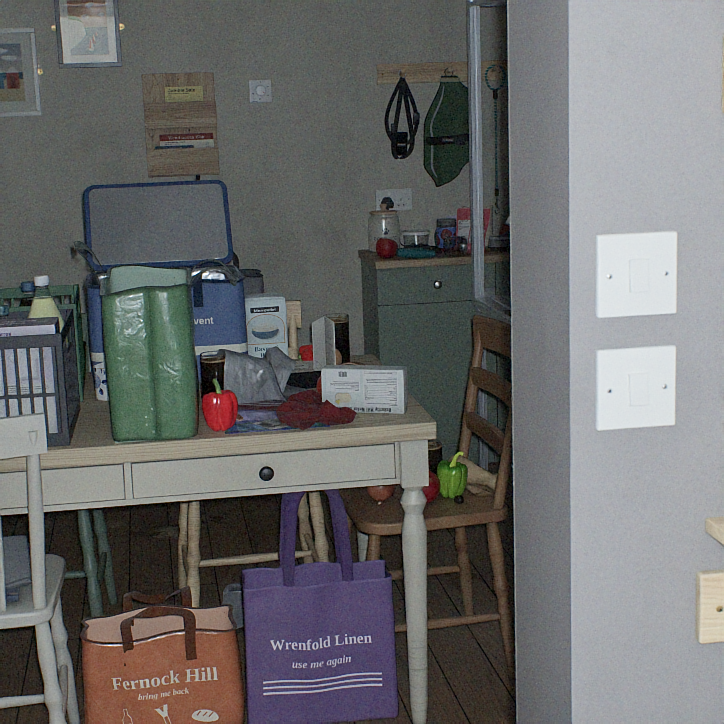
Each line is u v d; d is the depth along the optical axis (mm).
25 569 2988
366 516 3422
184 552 4034
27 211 5378
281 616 3235
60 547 4672
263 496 5177
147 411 3012
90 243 3756
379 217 5457
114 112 5361
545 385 1526
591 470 1458
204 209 3834
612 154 1397
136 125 5384
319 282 5617
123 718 3217
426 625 3239
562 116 1404
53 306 3232
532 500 1611
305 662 3253
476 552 4478
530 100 1513
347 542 3220
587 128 1387
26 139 5327
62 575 3101
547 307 1499
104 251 3751
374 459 3144
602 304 1416
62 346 2976
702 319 1446
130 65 5338
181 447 3027
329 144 5518
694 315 1444
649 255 1414
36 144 5336
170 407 3008
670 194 1415
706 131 1408
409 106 5471
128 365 2984
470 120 4992
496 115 5549
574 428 1446
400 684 3510
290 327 4115
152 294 2965
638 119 1394
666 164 1408
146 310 2971
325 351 3724
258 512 4983
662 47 1384
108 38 5300
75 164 5374
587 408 1444
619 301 1418
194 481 3086
